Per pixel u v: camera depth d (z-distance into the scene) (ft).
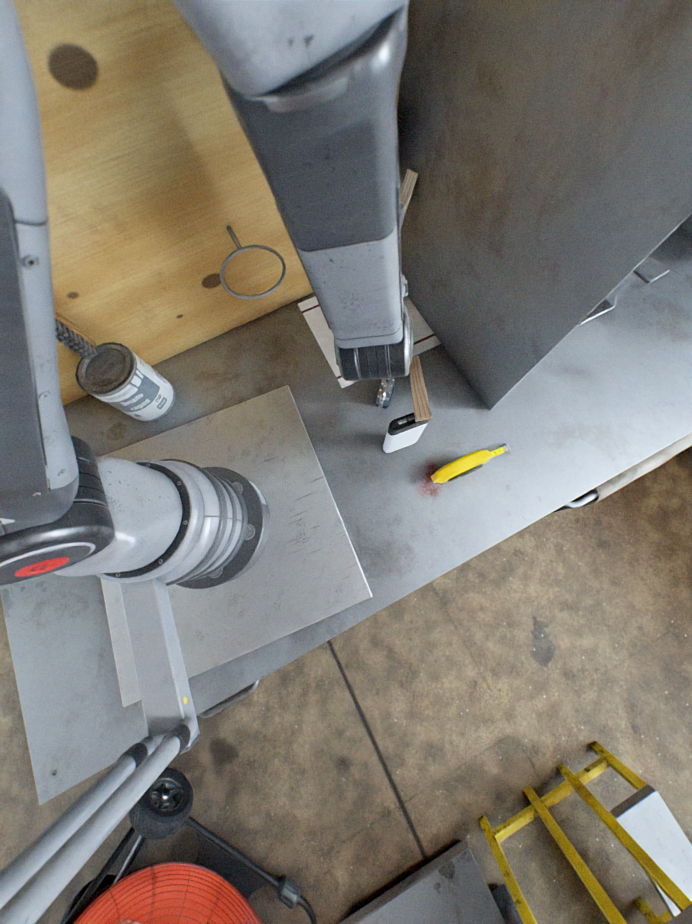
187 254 1.728
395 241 0.479
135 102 1.170
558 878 3.542
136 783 0.809
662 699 3.961
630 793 3.722
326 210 0.414
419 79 1.393
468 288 1.729
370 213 0.419
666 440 2.002
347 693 4.098
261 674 1.728
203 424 2.086
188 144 1.340
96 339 1.907
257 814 3.792
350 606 1.758
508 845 3.634
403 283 1.285
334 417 2.126
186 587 1.674
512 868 3.579
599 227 1.032
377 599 1.810
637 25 0.763
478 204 1.416
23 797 3.919
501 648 4.175
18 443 0.466
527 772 3.810
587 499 2.077
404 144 1.662
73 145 1.190
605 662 4.090
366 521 1.931
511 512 1.916
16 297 0.310
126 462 1.089
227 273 1.937
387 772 3.857
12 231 0.268
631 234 0.964
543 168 1.102
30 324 0.342
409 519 1.926
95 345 1.819
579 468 1.974
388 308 0.615
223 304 2.118
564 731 3.907
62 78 1.050
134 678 1.696
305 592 1.783
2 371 0.368
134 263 1.642
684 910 2.325
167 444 2.057
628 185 0.917
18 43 0.203
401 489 1.977
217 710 1.916
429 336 2.267
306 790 3.838
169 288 1.846
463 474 1.730
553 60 0.939
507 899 3.366
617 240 1.003
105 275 1.626
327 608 1.757
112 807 0.733
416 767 3.861
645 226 0.925
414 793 3.794
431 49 1.275
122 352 1.821
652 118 0.812
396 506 1.950
